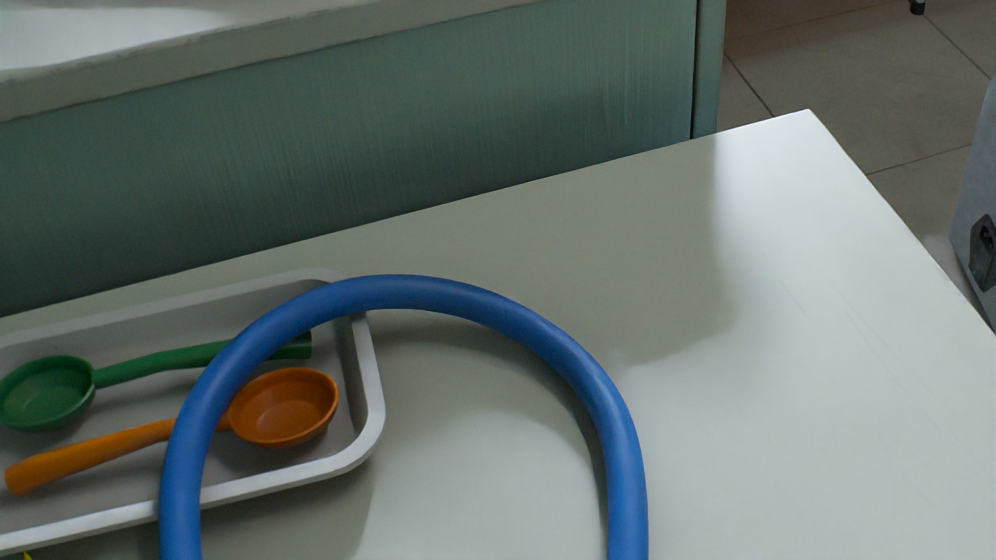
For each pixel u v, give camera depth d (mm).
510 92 597
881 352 495
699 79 646
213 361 442
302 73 540
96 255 558
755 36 1968
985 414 468
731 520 430
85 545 417
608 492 429
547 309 516
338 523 428
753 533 426
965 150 1729
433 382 483
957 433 461
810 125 620
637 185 582
